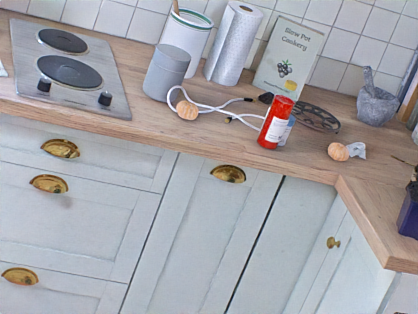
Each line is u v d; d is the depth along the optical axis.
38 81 2.655
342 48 3.346
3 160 2.644
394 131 3.276
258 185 2.837
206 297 2.983
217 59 3.085
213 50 3.088
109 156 2.711
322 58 3.349
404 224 2.597
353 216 2.694
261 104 3.079
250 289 3.005
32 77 2.664
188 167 2.765
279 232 2.929
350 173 2.850
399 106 3.434
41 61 2.752
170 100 2.831
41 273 2.831
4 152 2.634
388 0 3.297
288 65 3.154
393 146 3.153
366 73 3.226
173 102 2.861
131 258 2.866
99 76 2.797
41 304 2.889
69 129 2.641
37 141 2.647
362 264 2.700
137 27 3.169
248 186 2.841
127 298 2.928
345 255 2.796
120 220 2.810
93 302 2.921
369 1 3.285
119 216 2.803
